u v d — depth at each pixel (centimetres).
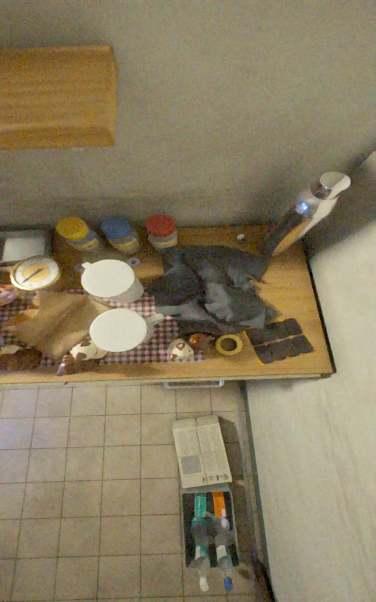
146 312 43.0
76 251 47.3
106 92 16.0
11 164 30.1
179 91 21.7
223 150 28.9
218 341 39.5
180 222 47.4
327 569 47.1
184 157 29.9
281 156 30.2
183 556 96.3
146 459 107.2
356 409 36.0
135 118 24.2
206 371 39.8
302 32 17.7
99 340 31.0
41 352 41.0
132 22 16.8
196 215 44.8
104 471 105.9
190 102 22.7
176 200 39.5
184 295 41.6
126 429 111.1
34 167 30.7
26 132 15.4
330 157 30.7
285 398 63.2
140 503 102.0
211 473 97.0
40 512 101.5
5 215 42.5
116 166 31.0
